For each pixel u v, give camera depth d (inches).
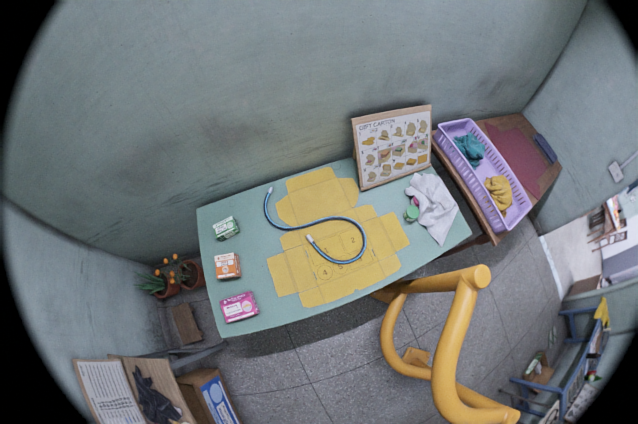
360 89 27.05
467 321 16.51
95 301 19.76
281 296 27.84
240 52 16.05
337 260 30.33
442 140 39.48
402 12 16.94
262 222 33.67
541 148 44.67
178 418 11.70
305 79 22.46
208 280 28.10
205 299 50.65
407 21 18.24
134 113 14.44
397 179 38.50
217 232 30.16
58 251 13.04
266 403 35.31
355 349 46.20
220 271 27.12
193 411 22.93
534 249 58.53
